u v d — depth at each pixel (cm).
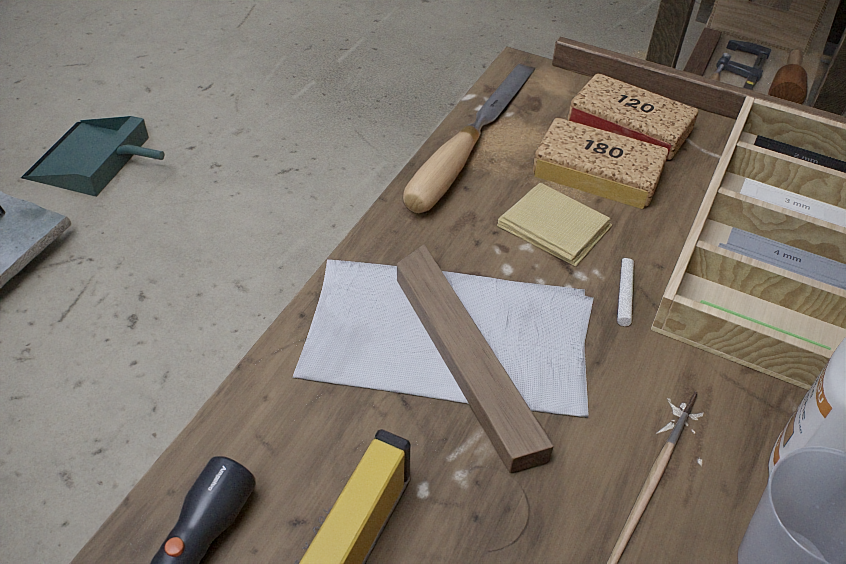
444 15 252.0
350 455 55.1
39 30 239.4
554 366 60.5
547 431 56.9
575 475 54.6
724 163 71.5
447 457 55.3
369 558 50.3
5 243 169.6
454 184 74.7
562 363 60.7
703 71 197.9
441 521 52.1
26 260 168.9
